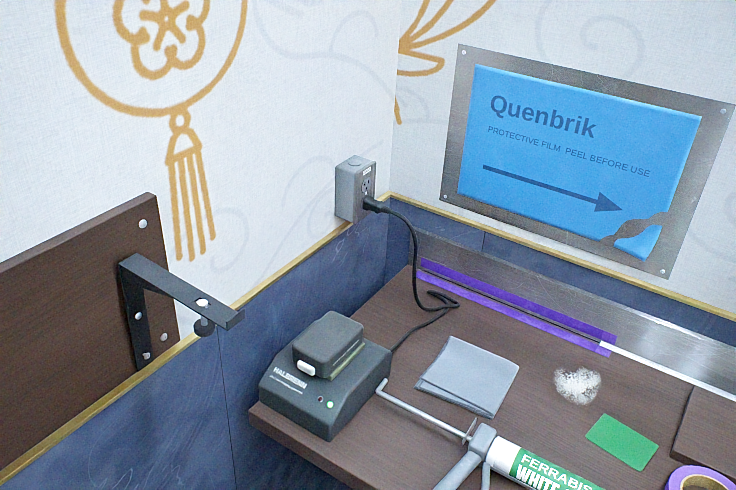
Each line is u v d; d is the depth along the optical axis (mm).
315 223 1232
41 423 805
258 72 947
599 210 1178
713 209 1064
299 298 1256
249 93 947
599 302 1240
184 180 896
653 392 1174
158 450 1041
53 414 817
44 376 783
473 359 1208
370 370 1087
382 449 1044
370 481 993
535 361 1230
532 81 1139
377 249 1480
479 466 1017
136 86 773
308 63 1041
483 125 1235
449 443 1060
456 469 980
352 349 1092
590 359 1241
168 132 841
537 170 1213
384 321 1311
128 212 805
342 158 1233
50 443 838
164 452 1057
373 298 1373
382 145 1351
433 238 1405
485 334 1290
